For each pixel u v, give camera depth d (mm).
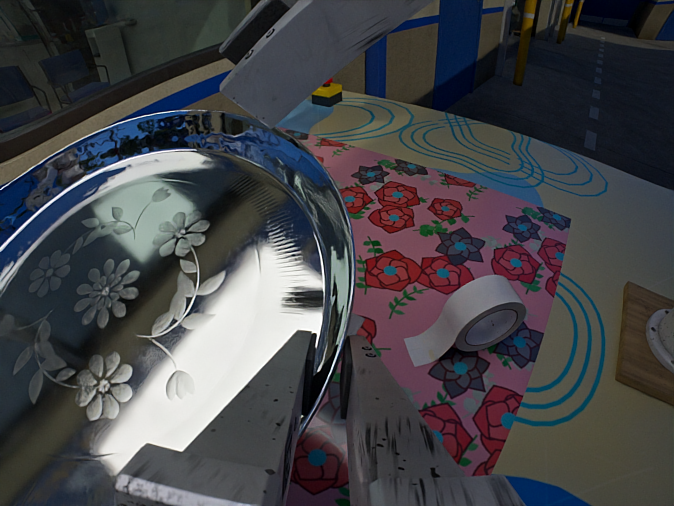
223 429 62
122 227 207
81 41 3518
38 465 119
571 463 319
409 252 574
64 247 198
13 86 2505
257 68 97
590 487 298
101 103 822
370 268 552
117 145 244
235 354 158
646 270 522
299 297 176
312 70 102
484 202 667
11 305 170
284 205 215
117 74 3611
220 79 1102
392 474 54
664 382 355
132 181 235
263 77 100
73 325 164
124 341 160
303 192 212
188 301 175
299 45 94
